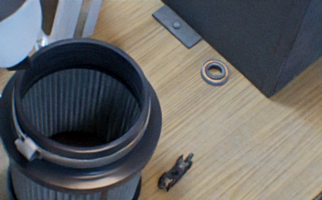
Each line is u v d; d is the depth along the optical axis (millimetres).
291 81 1034
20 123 792
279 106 1015
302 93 1028
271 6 924
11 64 691
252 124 998
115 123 921
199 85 1017
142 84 818
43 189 823
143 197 936
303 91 1029
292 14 904
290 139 994
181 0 1038
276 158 979
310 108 1018
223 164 968
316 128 1005
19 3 647
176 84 1014
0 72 994
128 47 1032
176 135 979
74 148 775
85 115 932
